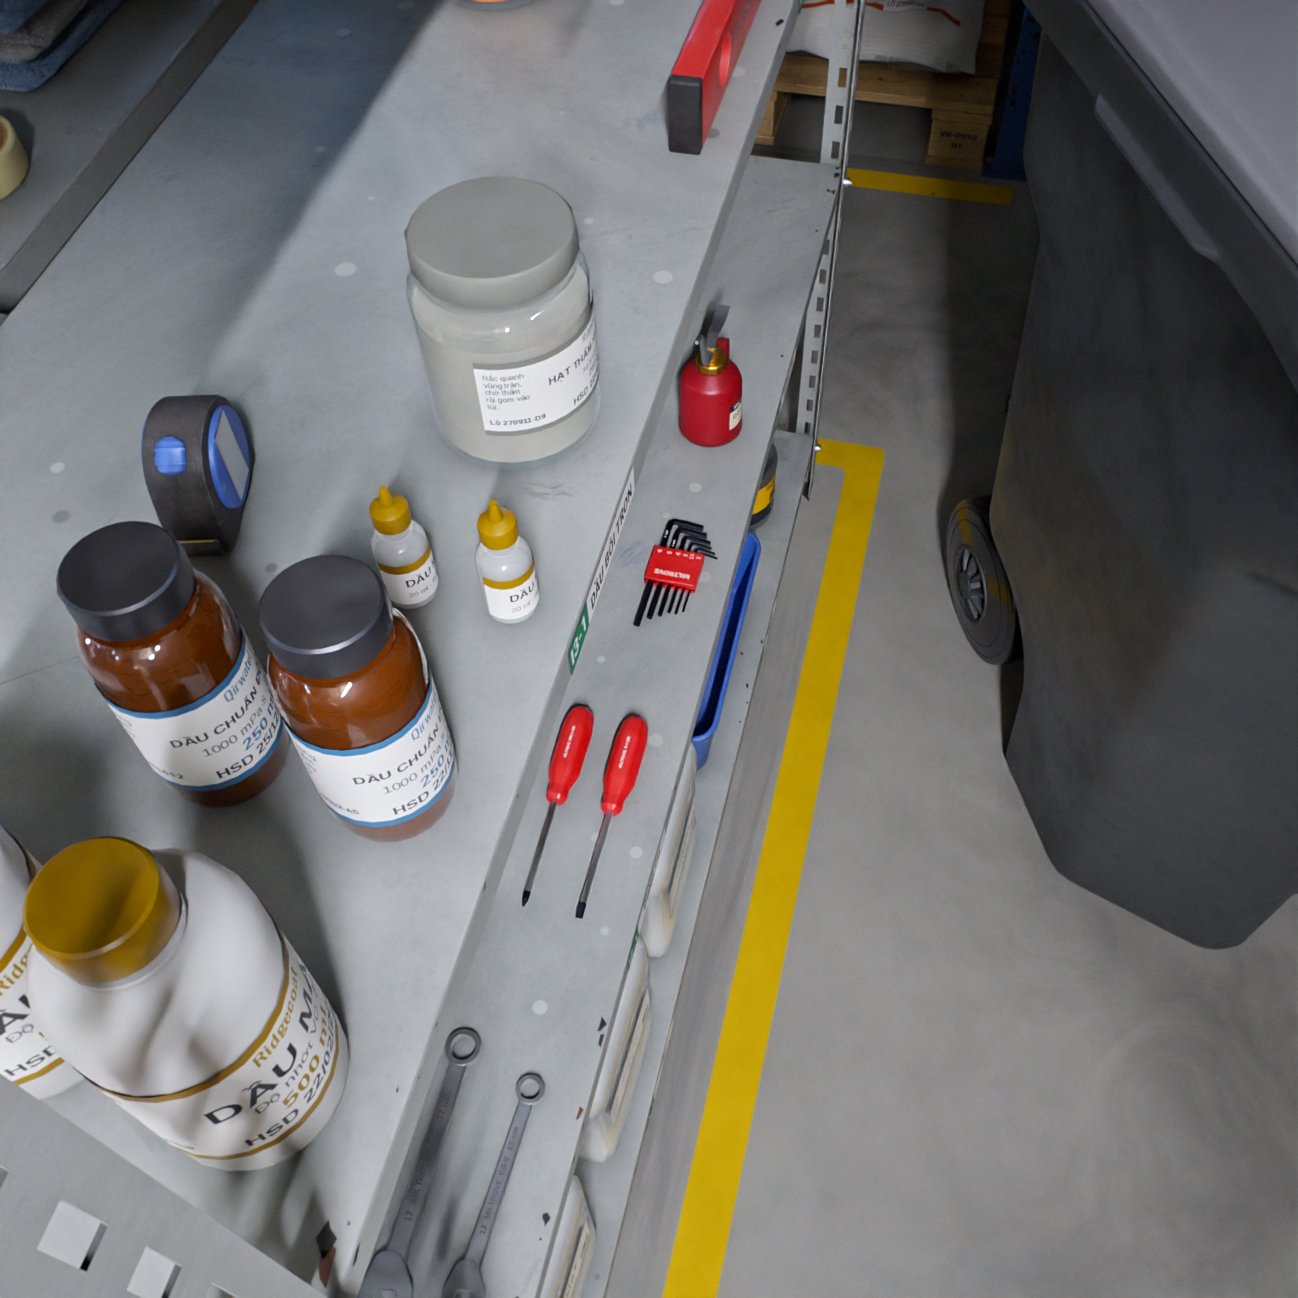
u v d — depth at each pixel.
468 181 0.649
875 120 2.777
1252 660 1.204
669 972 1.565
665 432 1.405
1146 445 1.216
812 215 1.615
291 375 0.756
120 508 0.699
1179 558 1.200
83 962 0.365
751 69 0.926
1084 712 1.511
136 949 0.372
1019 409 1.513
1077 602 1.460
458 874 0.568
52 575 0.673
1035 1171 1.535
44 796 0.597
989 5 2.759
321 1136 0.505
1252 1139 1.548
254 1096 0.440
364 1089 0.515
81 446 0.727
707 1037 1.639
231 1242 0.355
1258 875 1.469
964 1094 1.589
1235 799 1.383
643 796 1.146
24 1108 0.246
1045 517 1.498
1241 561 1.103
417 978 0.541
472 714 0.616
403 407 0.737
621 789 1.126
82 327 0.786
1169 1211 1.505
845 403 2.285
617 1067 1.299
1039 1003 1.652
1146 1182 1.524
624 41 0.952
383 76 0.935
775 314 1.510
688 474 1.368
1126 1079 1.593
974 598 1.875
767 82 0.927
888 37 2.577
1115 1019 1.637
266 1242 0.483
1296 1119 1.560
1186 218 0.973
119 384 0.755
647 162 0.866
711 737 1.665
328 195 0.855
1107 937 1.700
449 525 0.685
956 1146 1.554
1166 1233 1.491
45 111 0.922
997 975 1.675
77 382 0.758
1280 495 1.019
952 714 1.906
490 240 0.621
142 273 0.814
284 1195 0.492
